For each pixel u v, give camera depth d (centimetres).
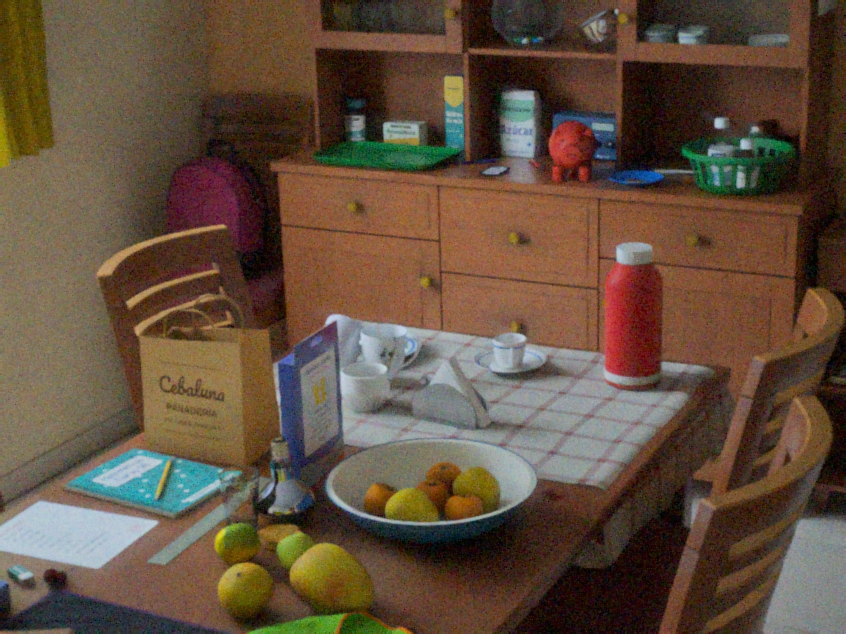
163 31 453.6
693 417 263.7
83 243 431.5
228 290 308.6
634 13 378.5
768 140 382.3
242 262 437.6
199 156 477.5
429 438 237.1
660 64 407.2
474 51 403.6
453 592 202.6
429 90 441.5
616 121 390.9
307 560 197.7
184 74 465.5
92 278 437.0
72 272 428.7
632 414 261.7
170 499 232.0
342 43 419.3
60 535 222.7
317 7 419.6
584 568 263.1
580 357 290.4
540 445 249.8
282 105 461.0
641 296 266.9
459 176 397.8
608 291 270.1
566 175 395.1
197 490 235.0
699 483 413.2
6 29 376.5
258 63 467.4
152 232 460.1
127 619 198.0
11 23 375.2
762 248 365.0
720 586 185.1
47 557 216.0
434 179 399.5
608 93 416.4
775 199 363.2
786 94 394.0
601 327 391.3
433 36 405.9
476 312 406.9
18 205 405.4
